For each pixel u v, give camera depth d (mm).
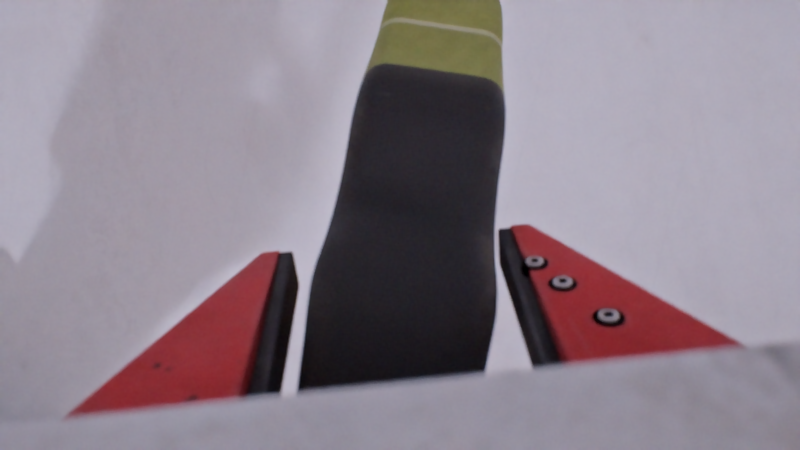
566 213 352
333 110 344
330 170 344
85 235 337
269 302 92
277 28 341
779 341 361
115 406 72
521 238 99
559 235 352
